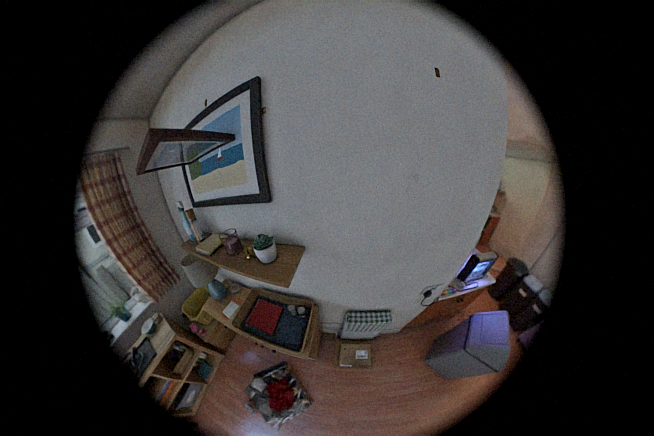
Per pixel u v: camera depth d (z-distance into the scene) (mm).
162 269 523
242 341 835
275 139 321
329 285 580
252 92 232
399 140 262
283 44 150
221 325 757
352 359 603
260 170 353
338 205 386
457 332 400
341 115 263
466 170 228
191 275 454
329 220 415
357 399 354
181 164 331
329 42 142
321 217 415
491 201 225
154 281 435
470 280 507
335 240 446
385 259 448
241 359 644
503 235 1035
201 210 535
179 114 276
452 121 179
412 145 257
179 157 256
